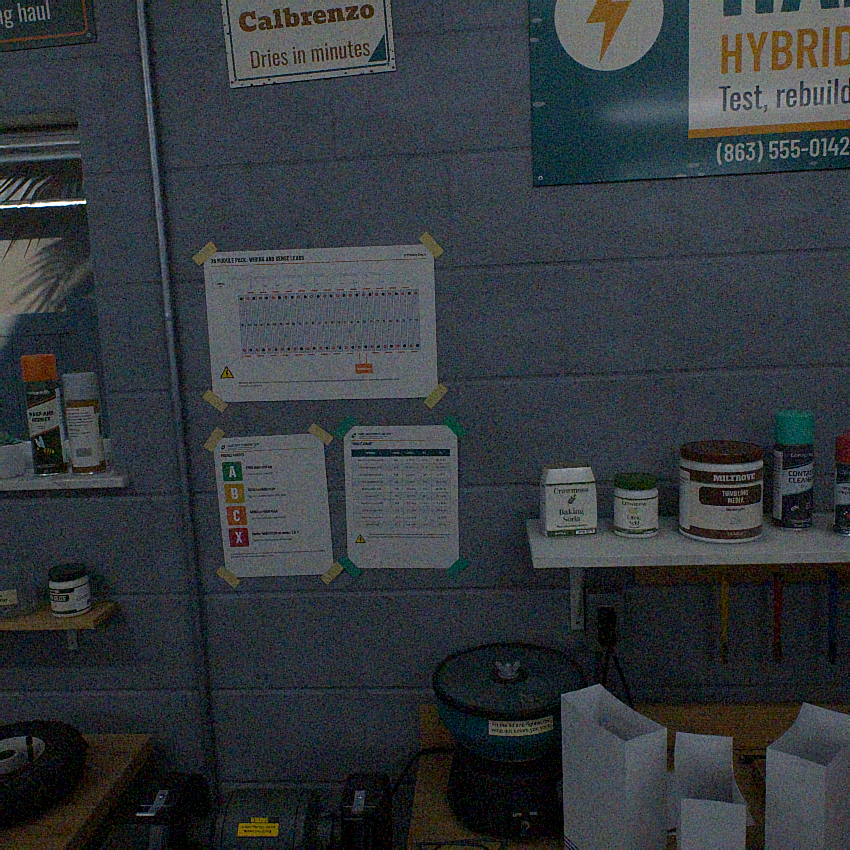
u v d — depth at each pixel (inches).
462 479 59.78
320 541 61.26
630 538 53.72
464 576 60.89
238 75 56.53
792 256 55.74
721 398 57.48
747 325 56.60
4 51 57.67
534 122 55.42
